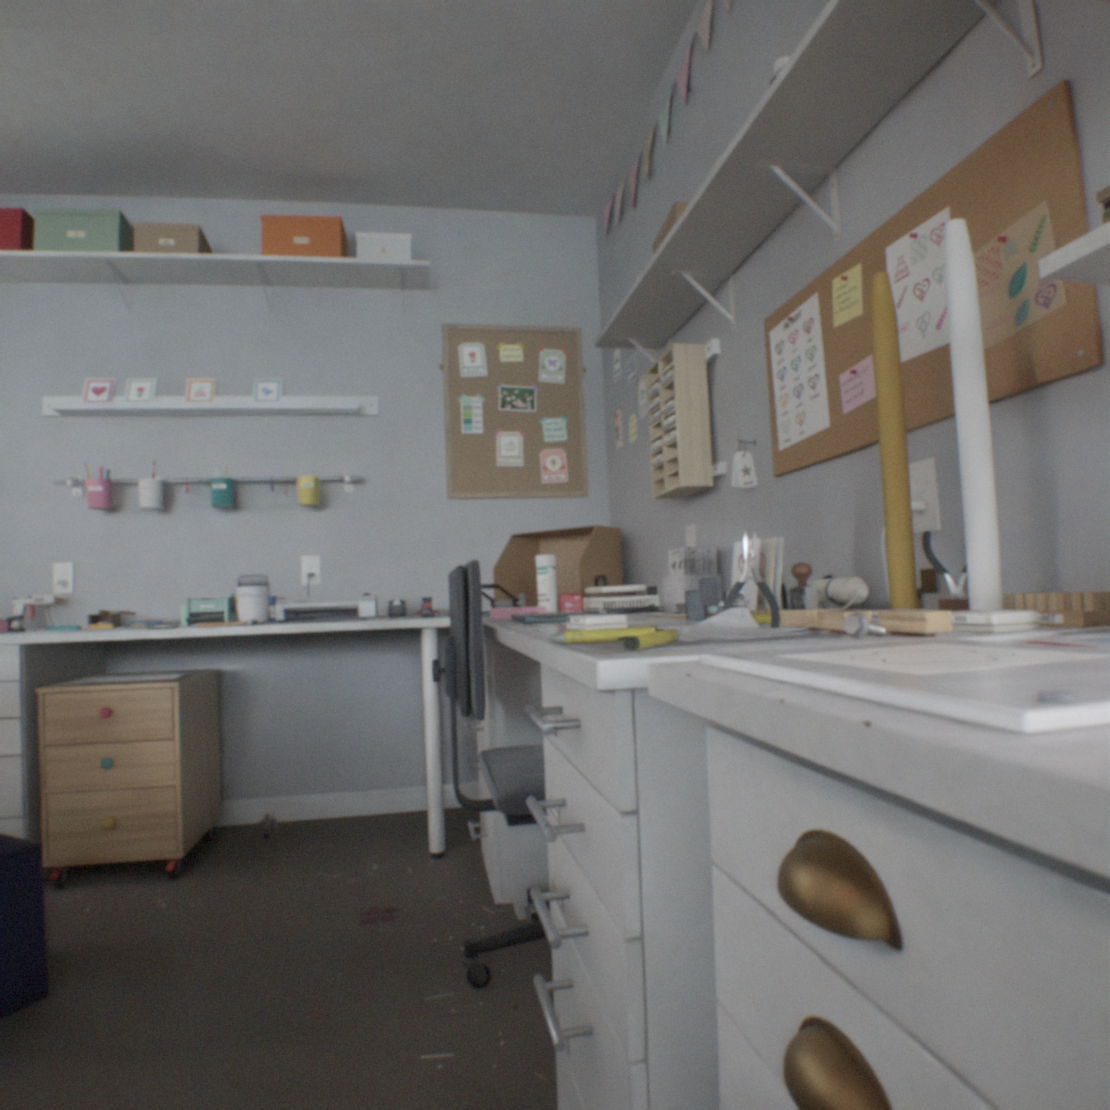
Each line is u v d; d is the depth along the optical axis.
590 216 3.064
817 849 0.382
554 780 0.910
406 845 2.382
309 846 2.396
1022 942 0.259
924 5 0.935
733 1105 0.520
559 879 0.896
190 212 2.761
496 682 1.808
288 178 2.676
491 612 1.909
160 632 2.087
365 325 2.864
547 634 1.047
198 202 2.769
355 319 2.858
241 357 2.767
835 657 0.464
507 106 2.333
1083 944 0.233
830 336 1.353
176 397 2.695
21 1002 1.401
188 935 1.744
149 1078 1.189
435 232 2.939
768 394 1.627
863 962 0.359
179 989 1.487
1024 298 0.907
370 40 2.013
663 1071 0.602
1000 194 0.936
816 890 0.361
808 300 1.422
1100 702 0.255
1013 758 0.215
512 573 2.752
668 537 2.310
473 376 2.924
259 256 2.579
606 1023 0.674
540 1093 1.141
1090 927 0.231
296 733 2.726
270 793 2.695
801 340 1.454
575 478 2.979
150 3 1.821
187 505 2.700
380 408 2.857
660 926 0.609
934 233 1.063
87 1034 1.317
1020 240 0.907
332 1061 1.238
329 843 2.422
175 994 1.466
